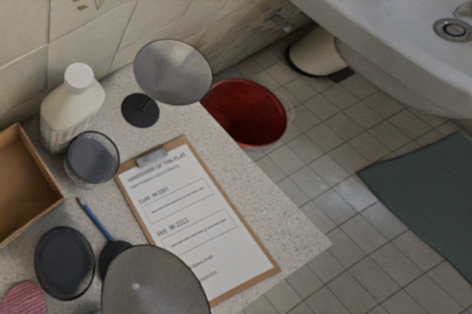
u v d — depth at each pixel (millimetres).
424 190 1413
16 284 535
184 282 398
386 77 761
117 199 590
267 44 1645
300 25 1660
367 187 1415
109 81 687
